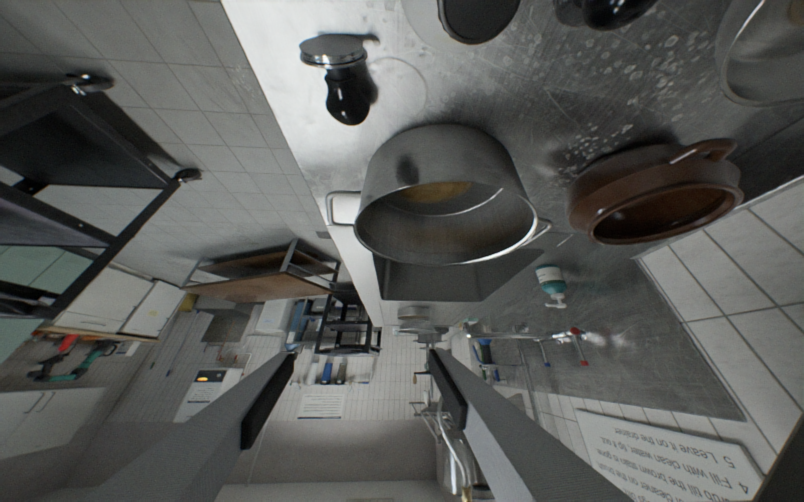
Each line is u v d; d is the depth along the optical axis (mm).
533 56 268
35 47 880
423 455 3022
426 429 3183
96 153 1106
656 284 532
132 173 1219
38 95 817
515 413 57
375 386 3450
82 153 1107
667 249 513
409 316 1486
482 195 477
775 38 251
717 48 234
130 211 1789
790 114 328
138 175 1231
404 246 470
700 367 442
